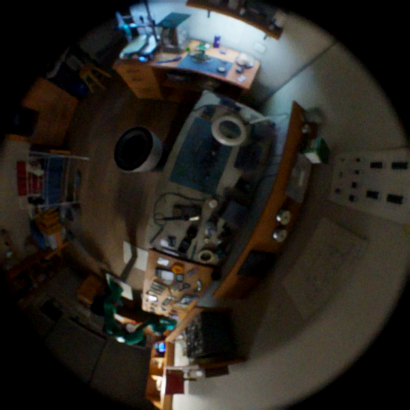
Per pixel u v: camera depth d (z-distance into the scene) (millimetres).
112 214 1487
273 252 455
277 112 736
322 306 151
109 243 1598
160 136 1301
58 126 654
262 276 476
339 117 184
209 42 362
